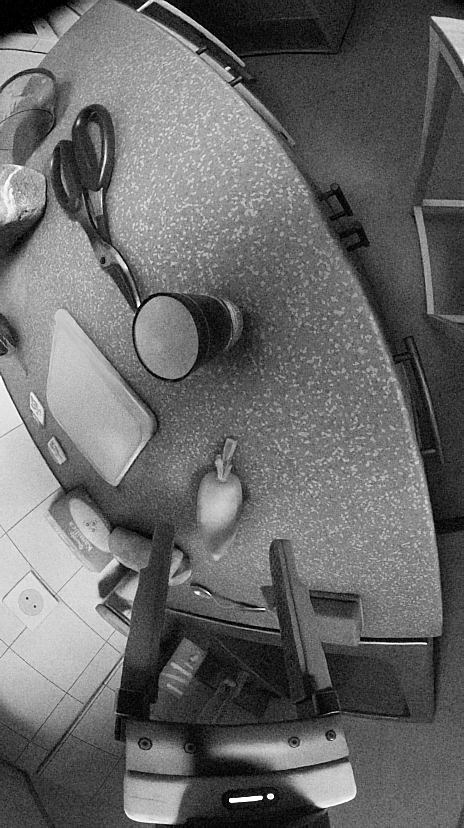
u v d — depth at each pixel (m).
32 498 0.419
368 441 0.188
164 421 0.257
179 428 0.254
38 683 0.317
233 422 0.226
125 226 0.161
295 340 0.171
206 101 0.083
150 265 0.175
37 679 0.319
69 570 0.450
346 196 0.660
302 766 0.063
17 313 0.271
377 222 0.678
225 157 0.112
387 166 0.539
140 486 0.337
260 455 0.233
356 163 0.569
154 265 0.174
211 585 0.406
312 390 0.185
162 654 0.565
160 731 0.063
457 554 0.979
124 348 0.229
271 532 0.280
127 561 0.378
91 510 0.423
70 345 0.249
